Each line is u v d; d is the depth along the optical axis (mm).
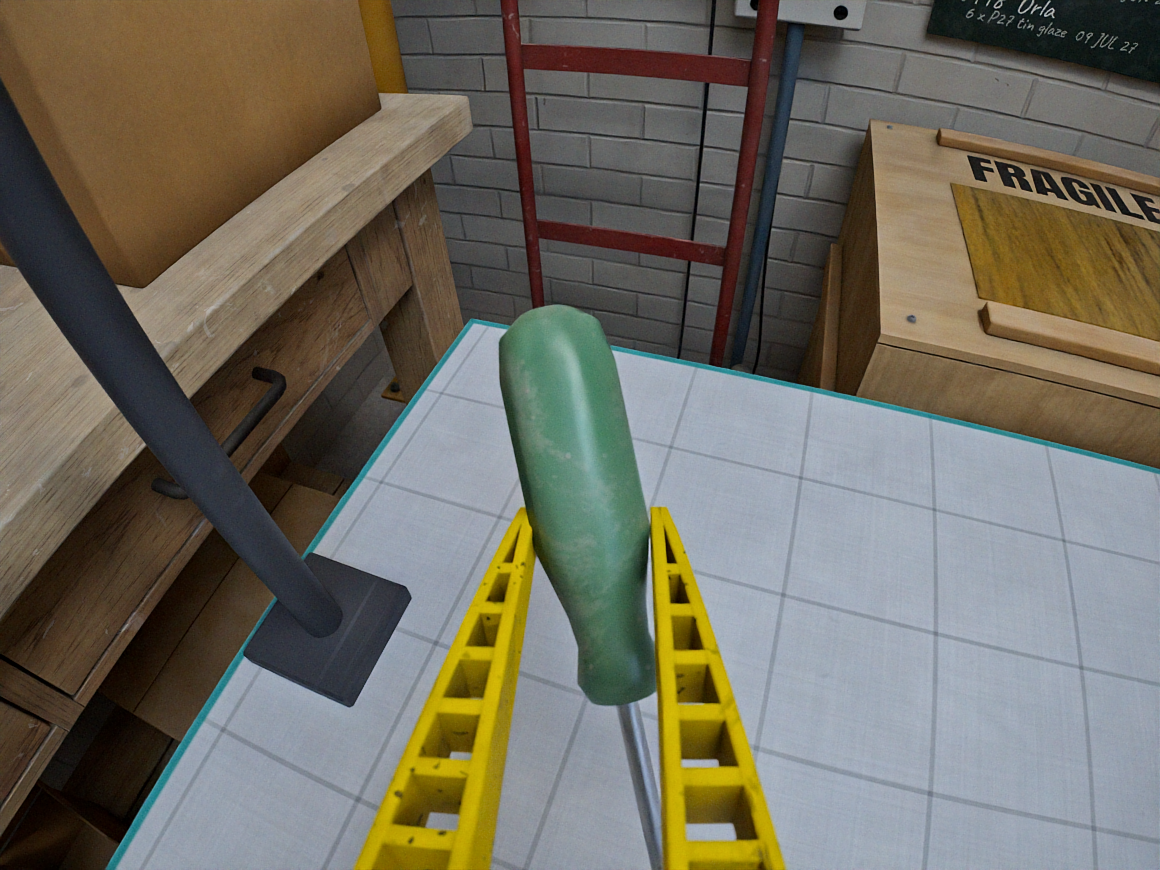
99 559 332
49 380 302
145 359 149
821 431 355
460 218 1461
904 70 922
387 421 1513
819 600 284
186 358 327
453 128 542
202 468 178
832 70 965
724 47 997
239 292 355
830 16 840
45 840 655
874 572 292
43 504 257
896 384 624
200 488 182
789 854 213
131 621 362
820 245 1213
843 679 258
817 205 1154
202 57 347
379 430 1494
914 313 606
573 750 244
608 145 1206
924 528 308
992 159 866
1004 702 245
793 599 286
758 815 88
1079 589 277
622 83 1103
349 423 1514
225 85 372
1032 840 206
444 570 303
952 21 829
